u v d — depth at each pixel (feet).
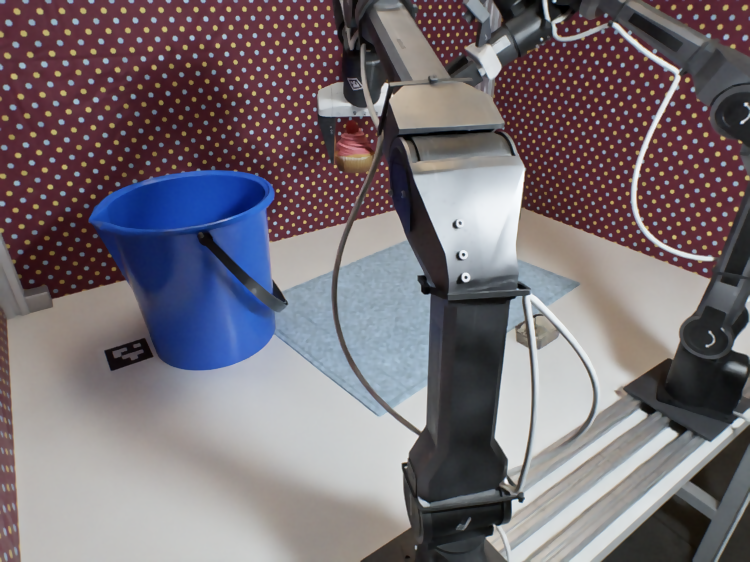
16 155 2.987
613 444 2.189
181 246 2.326
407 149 1.113
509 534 1.833
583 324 3.122
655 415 2.342
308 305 3.304
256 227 2.560
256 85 3.626
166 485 2.091
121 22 3.022
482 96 1.248
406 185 1.119
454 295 1.084
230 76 3.500
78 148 3.153
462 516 1.382
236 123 3.652
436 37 4.336
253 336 2.792
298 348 2.894
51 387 2.628
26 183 3.071
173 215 2.999
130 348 2.921
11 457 2.162
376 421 2.406
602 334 3.027
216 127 3.583
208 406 2.500
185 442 2.295
